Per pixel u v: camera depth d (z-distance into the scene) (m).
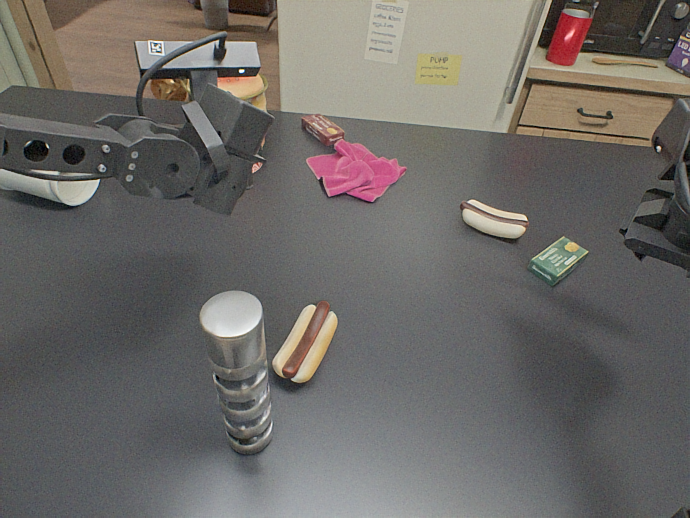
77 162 0.391
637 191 1.169
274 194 1.026
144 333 0.724
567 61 1.401
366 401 0.669
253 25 4.261
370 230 0.961
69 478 0.559
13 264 0.807
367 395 0.677
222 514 0.544
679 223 0.484
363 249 0.915
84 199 0.945
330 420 0.643
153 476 0.569
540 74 1.402
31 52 2.074
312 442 0.618
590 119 1.517
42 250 0.838
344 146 1.155
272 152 1.157
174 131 0.435
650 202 0.528
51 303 0.751
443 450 0.625
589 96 1.466
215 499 0.556
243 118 0.465
